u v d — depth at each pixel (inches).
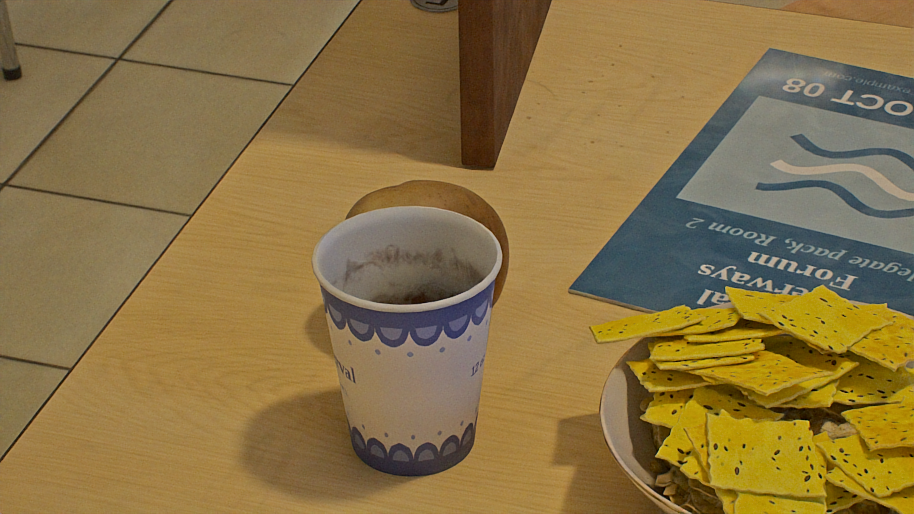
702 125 62.44
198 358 54.89
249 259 57.97
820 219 58.72
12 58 123.94
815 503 47.13
